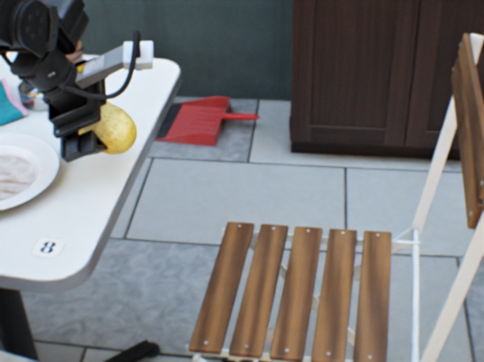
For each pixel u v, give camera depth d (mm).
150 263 2026
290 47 2643
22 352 1427
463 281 970
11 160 1117
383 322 1204
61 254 945
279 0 2554
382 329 1191
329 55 2216
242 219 2185
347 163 2418
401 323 1825
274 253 1364
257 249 1376
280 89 2735
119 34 2682
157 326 1829
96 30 2682
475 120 1000
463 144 1047
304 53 2213
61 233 981
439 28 2133
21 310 1388
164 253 2061
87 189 1063
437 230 2127
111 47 2713
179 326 1830
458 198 2252
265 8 2575
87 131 1002
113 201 1039
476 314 1841
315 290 1933
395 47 2172
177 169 2399
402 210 2209
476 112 1003
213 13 2604
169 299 1910
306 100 2296
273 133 2574
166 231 2141
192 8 2602
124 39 2691
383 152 2437
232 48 2668
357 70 2232
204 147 2505
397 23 2132
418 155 2430
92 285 1952
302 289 1281
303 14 2149
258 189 2307
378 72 2228
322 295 1266
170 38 2671
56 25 904
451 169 2382
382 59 2205
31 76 921
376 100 2279
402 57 2187
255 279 1308
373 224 2157
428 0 2085
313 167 2402
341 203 2243
